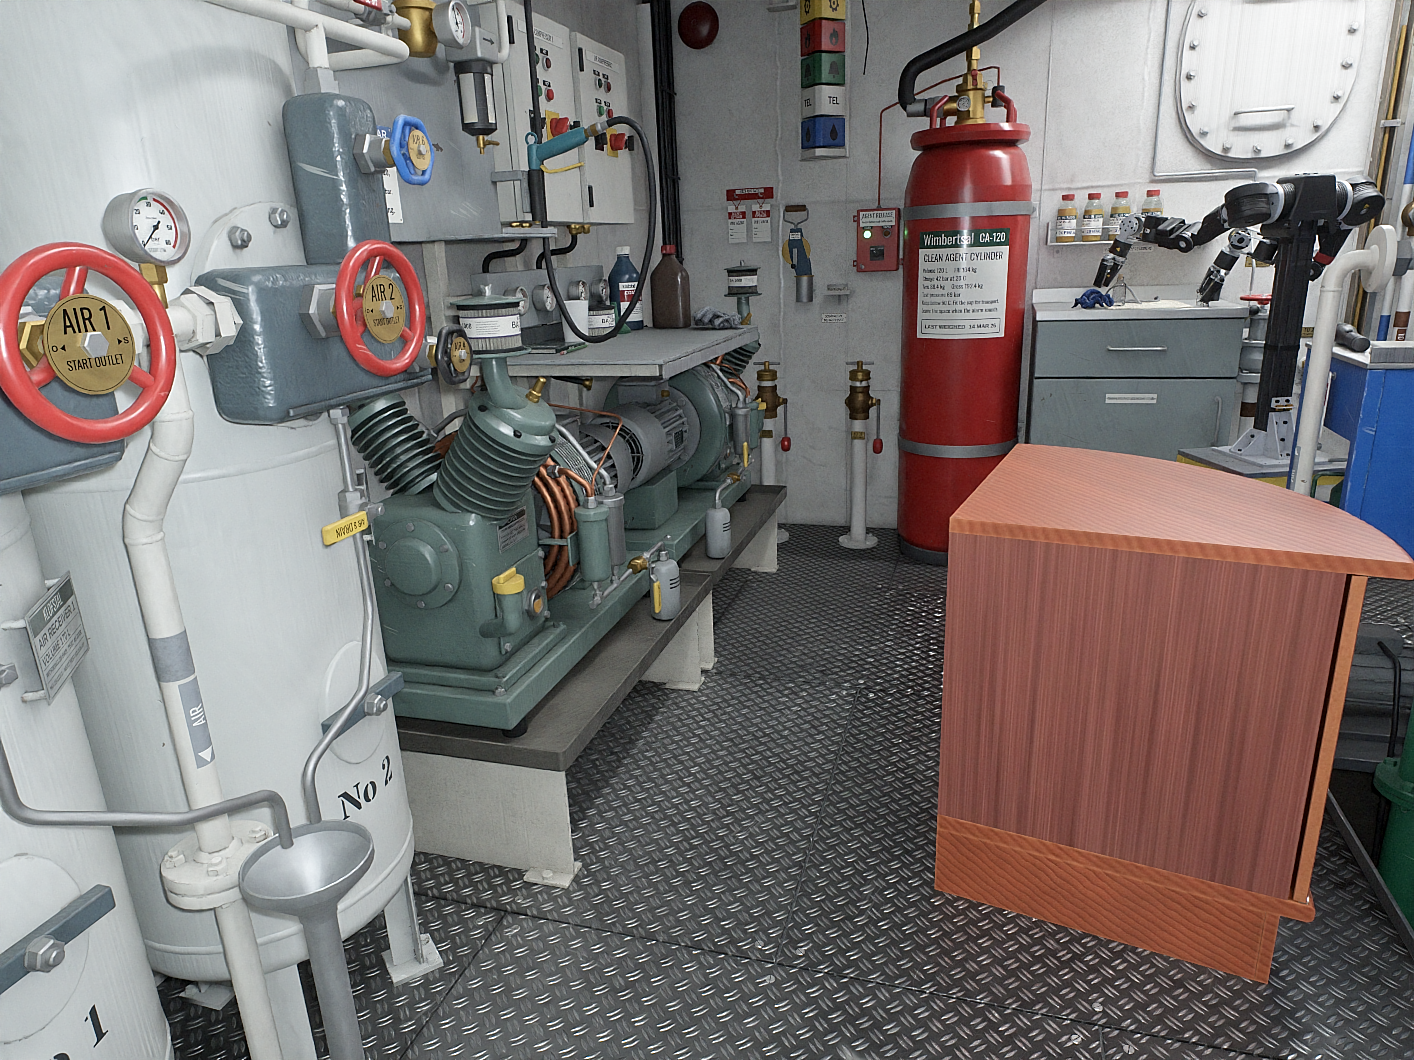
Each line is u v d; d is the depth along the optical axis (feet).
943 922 5.106
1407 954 4.735
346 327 2.933
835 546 11.518
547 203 6.622
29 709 2.632
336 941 3.326
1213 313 9.136
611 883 5.541
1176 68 9.719
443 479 5.264
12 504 2.659
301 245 3.495
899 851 5.717
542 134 6.482
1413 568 3.804
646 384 8.424
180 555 3.333
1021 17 9.341
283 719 3.672
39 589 2.770
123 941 3.033
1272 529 4.297
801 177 11.169
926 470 10.419
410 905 4.810
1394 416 5.674
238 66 3.184
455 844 5.802
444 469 5.238
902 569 10.611
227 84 3.149
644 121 10.904
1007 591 4.657
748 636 8.971
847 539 11.619
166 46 2.976
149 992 3.207
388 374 3.143
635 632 6.975
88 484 3.194
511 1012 4.625
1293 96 9.415
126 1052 2.990
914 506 10.669
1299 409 6.839
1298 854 4.400
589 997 4.697
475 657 5.434
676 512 8.959
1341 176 9.572
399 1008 4.677
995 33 9.399
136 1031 3.055
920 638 8.757
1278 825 4.350
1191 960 4.745
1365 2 9.057
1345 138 9.466
